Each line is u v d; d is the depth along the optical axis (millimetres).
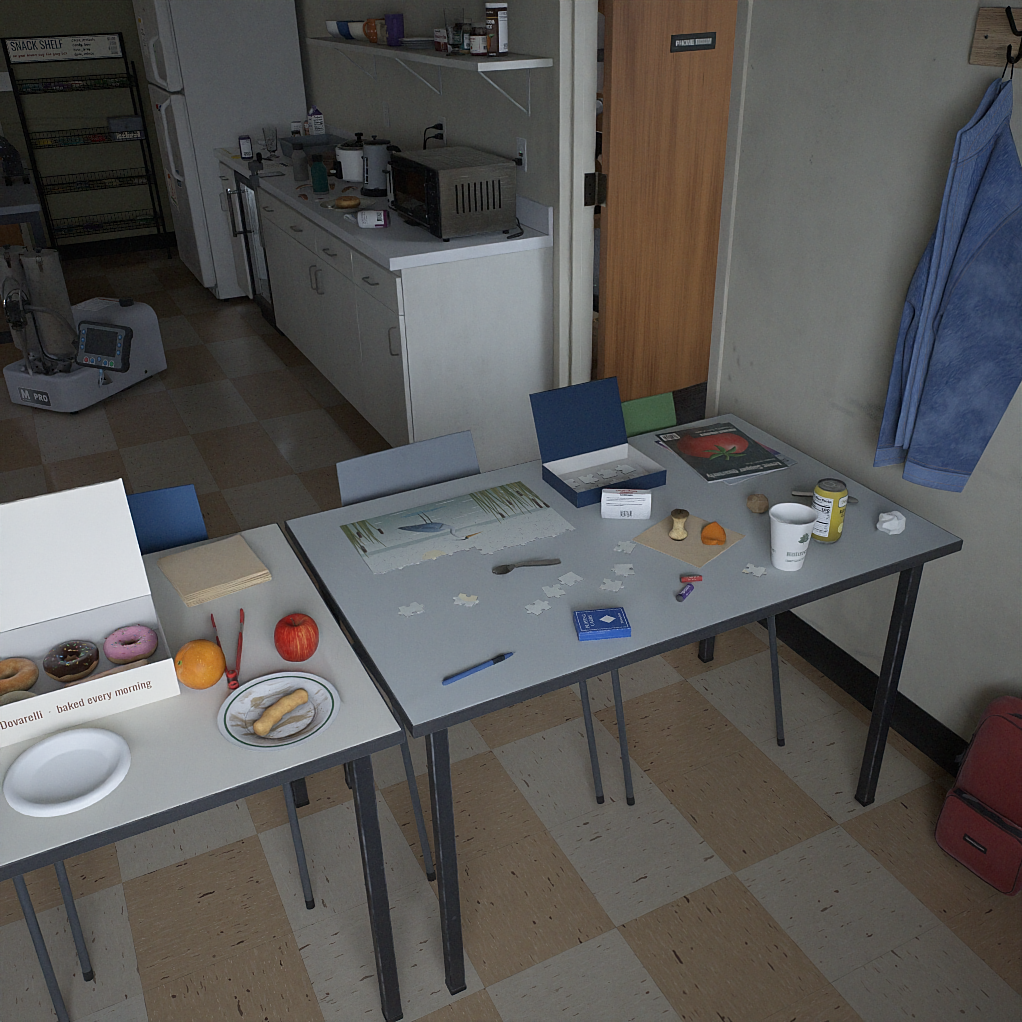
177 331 5640
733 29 3511
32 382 4545
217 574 1891
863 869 2184
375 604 1828
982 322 1978
